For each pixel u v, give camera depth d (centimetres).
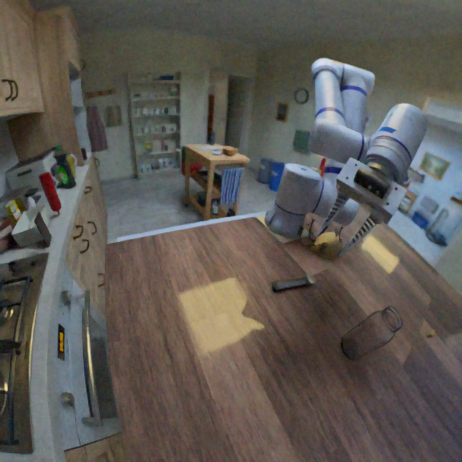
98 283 105.7
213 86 679.6
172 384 34.5
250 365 37.2
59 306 48.2
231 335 43.7
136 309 49.5
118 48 179.4
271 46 194.5
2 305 33.3
